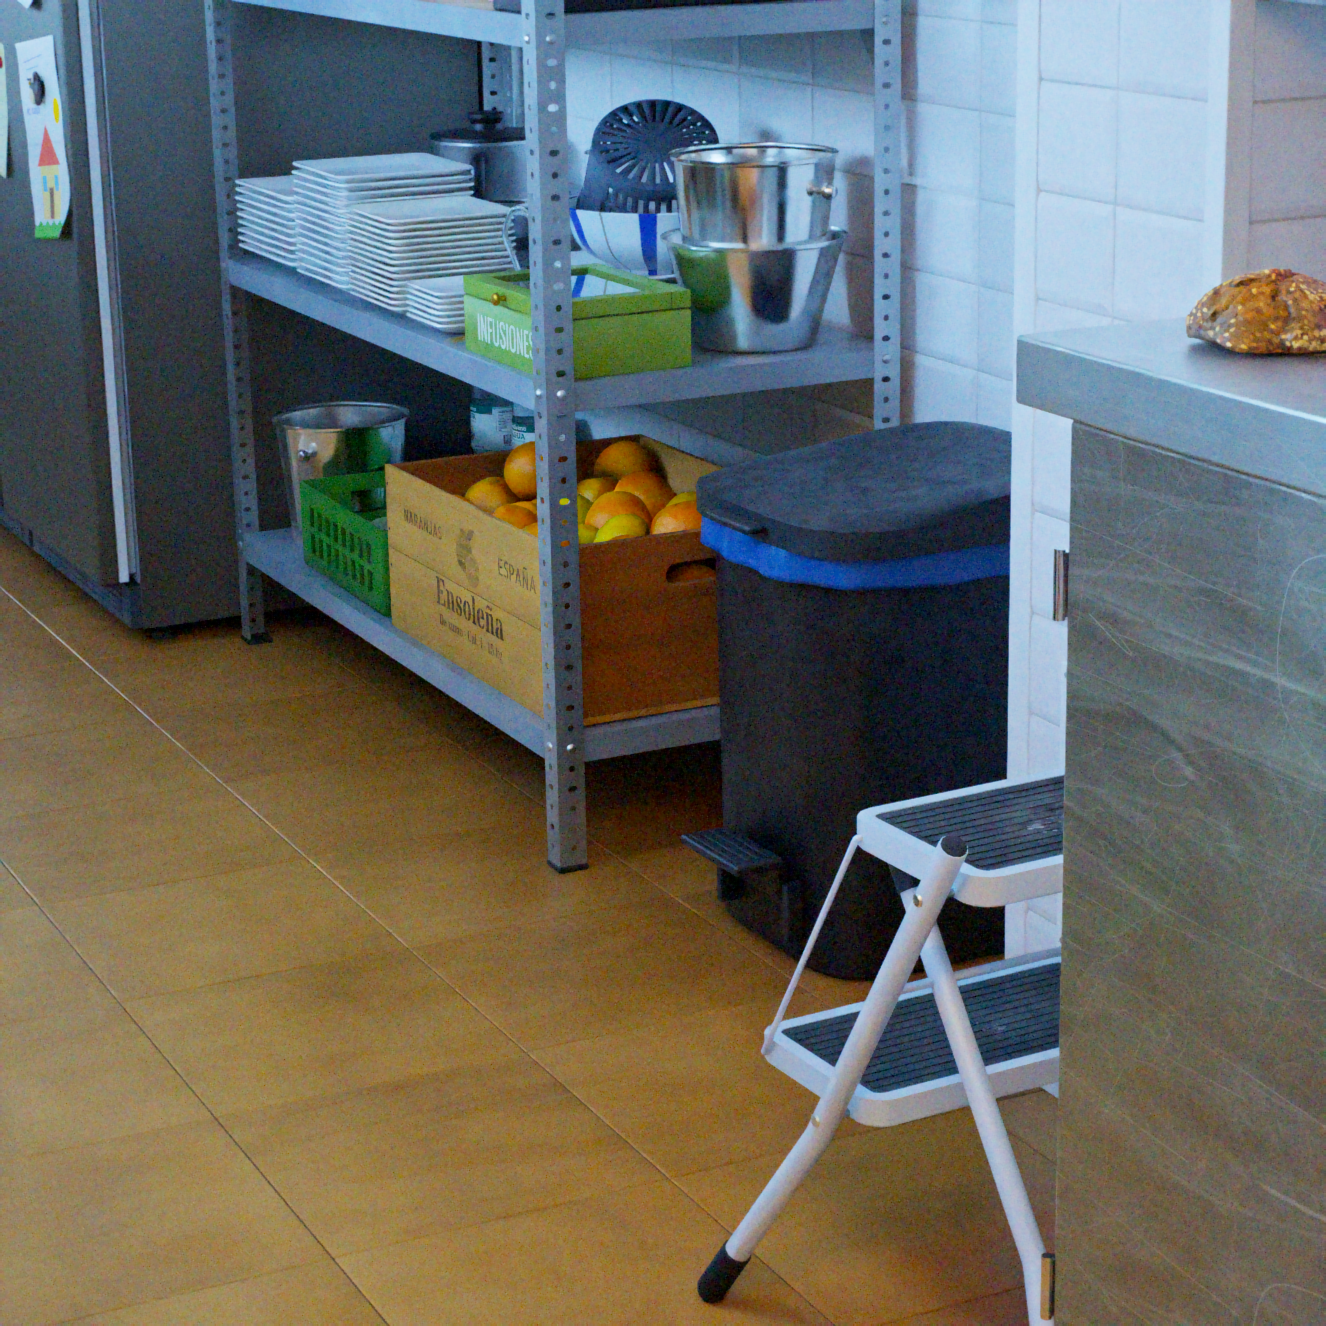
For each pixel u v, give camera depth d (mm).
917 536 3130
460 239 3928
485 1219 2753
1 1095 3039
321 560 4360
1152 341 1886
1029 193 2794
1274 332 1825
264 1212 2776
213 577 4663
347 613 4215
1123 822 1911
